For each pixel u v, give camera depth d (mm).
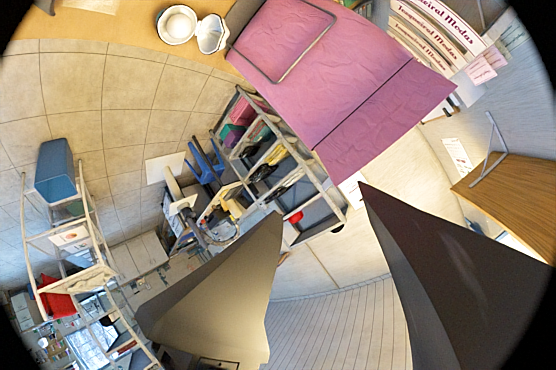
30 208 416
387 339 661
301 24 222
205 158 1537
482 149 324
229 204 1922
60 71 268
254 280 61
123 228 1987
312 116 265
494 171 222
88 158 791
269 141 1745
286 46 252
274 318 1867
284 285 2155
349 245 1488
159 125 1165
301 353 1015
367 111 208
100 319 623
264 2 247
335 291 1662
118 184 1281
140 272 2201
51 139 428
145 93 833
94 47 347
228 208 1879
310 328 1310
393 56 163
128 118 876
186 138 1565
